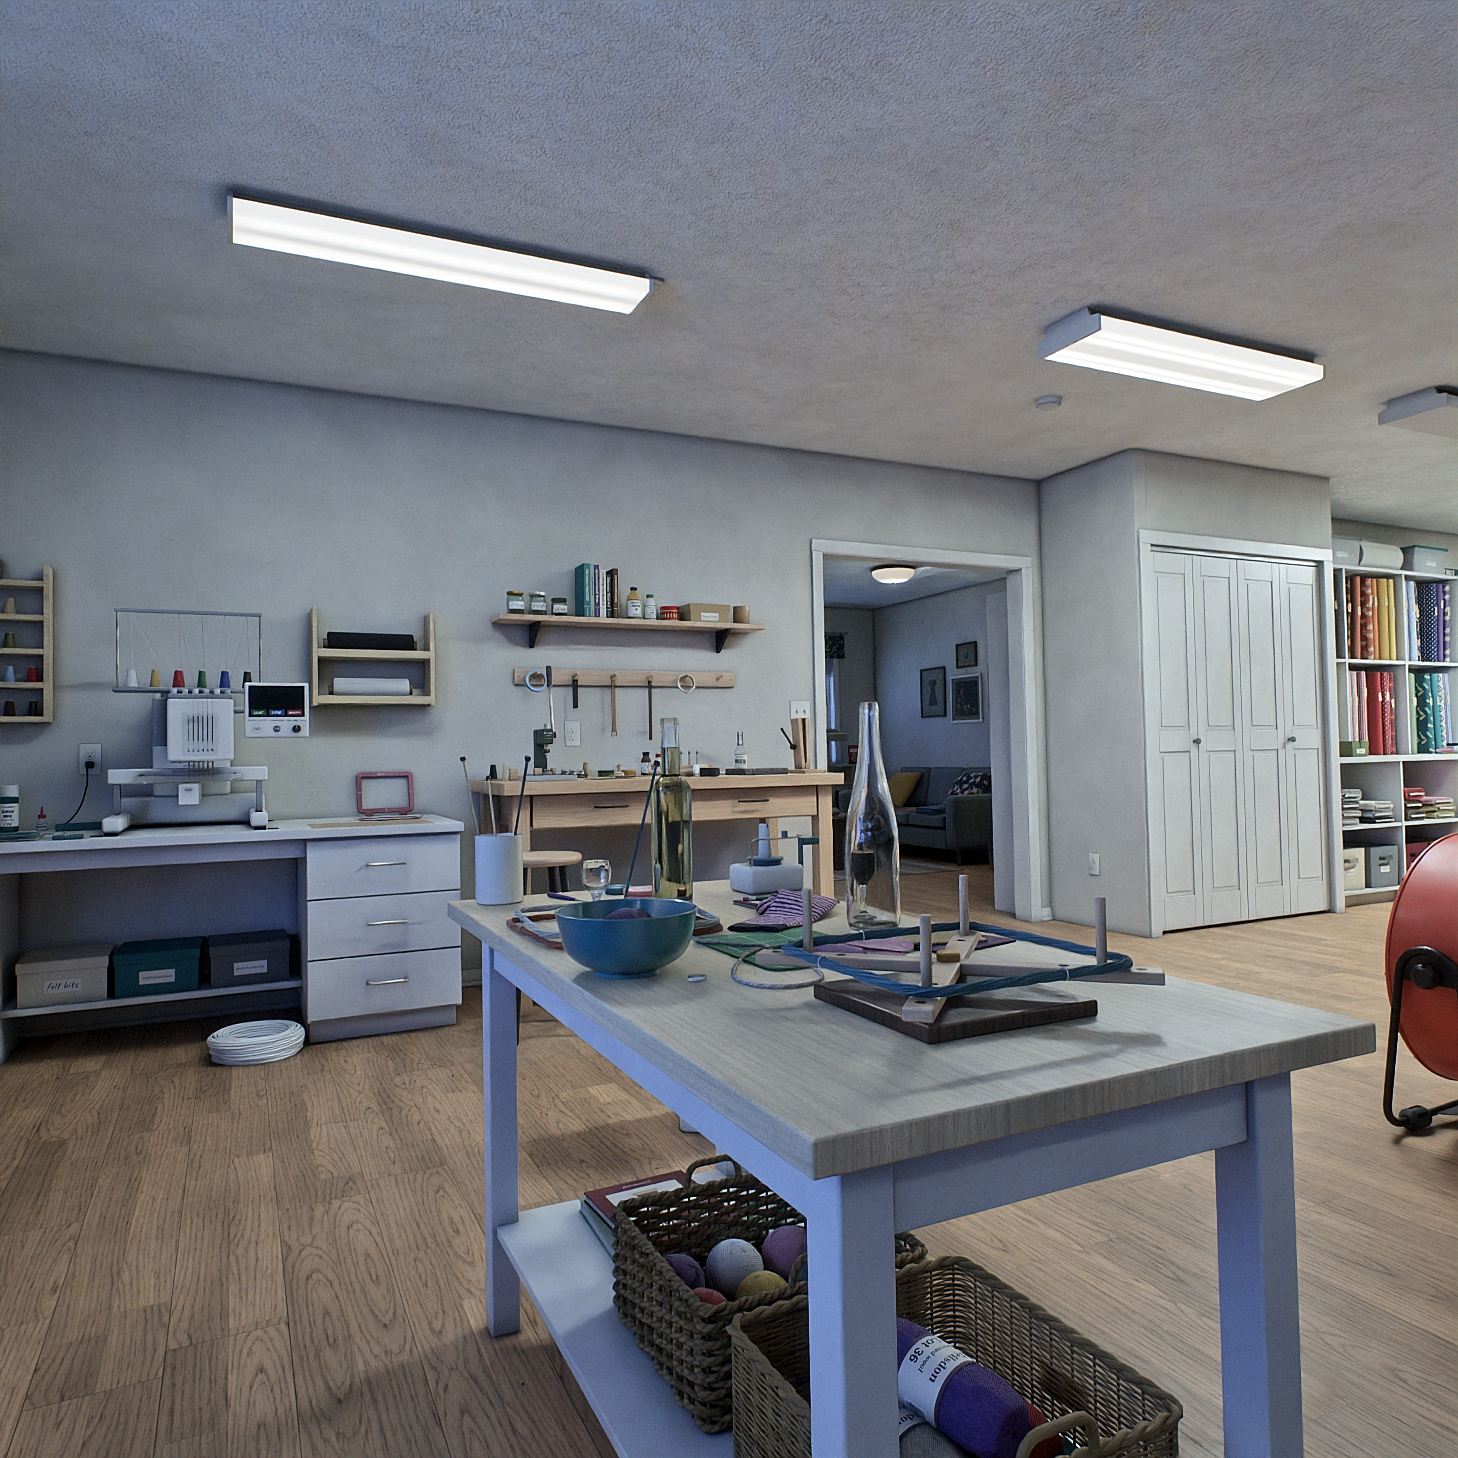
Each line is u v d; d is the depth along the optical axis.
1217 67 2.370
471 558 4.562
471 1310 1.853
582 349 3.946
